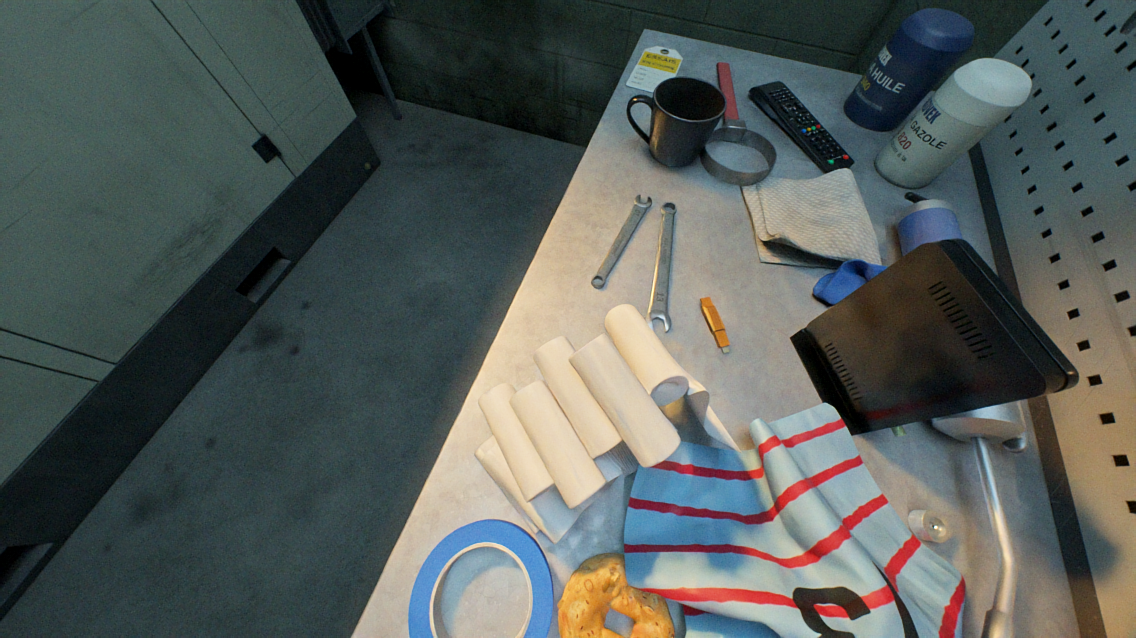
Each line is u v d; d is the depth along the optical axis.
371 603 0.302
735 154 0.564
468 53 1.589
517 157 1.761
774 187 0.522
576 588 0.288
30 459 0.895
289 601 0.967
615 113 0.602
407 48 1.667
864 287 0.335
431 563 0.299
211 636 0.930
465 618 0.300
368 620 0.297
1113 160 0.384
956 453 0.369
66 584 0.969
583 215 0.500
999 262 0.474
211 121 1.040
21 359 0.832
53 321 0.862
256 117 1.148
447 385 1.245
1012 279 0.451
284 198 1.319
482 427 0.369
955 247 0.270
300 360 1.272
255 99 1.130
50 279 0.837
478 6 1.411
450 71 1.694
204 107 1.014
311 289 1.402
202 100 1.005
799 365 0.408
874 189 0.537
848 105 0.609
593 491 0.244
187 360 1.174
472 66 1.636
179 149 0.990
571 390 0.262
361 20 1.442
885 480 0.356
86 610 0.946
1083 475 0.331
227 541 1.024
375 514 1.065
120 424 1.053
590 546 0.325
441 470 0.350
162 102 0.928
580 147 1.804
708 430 0.303
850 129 0.599
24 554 0.972
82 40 0.775
